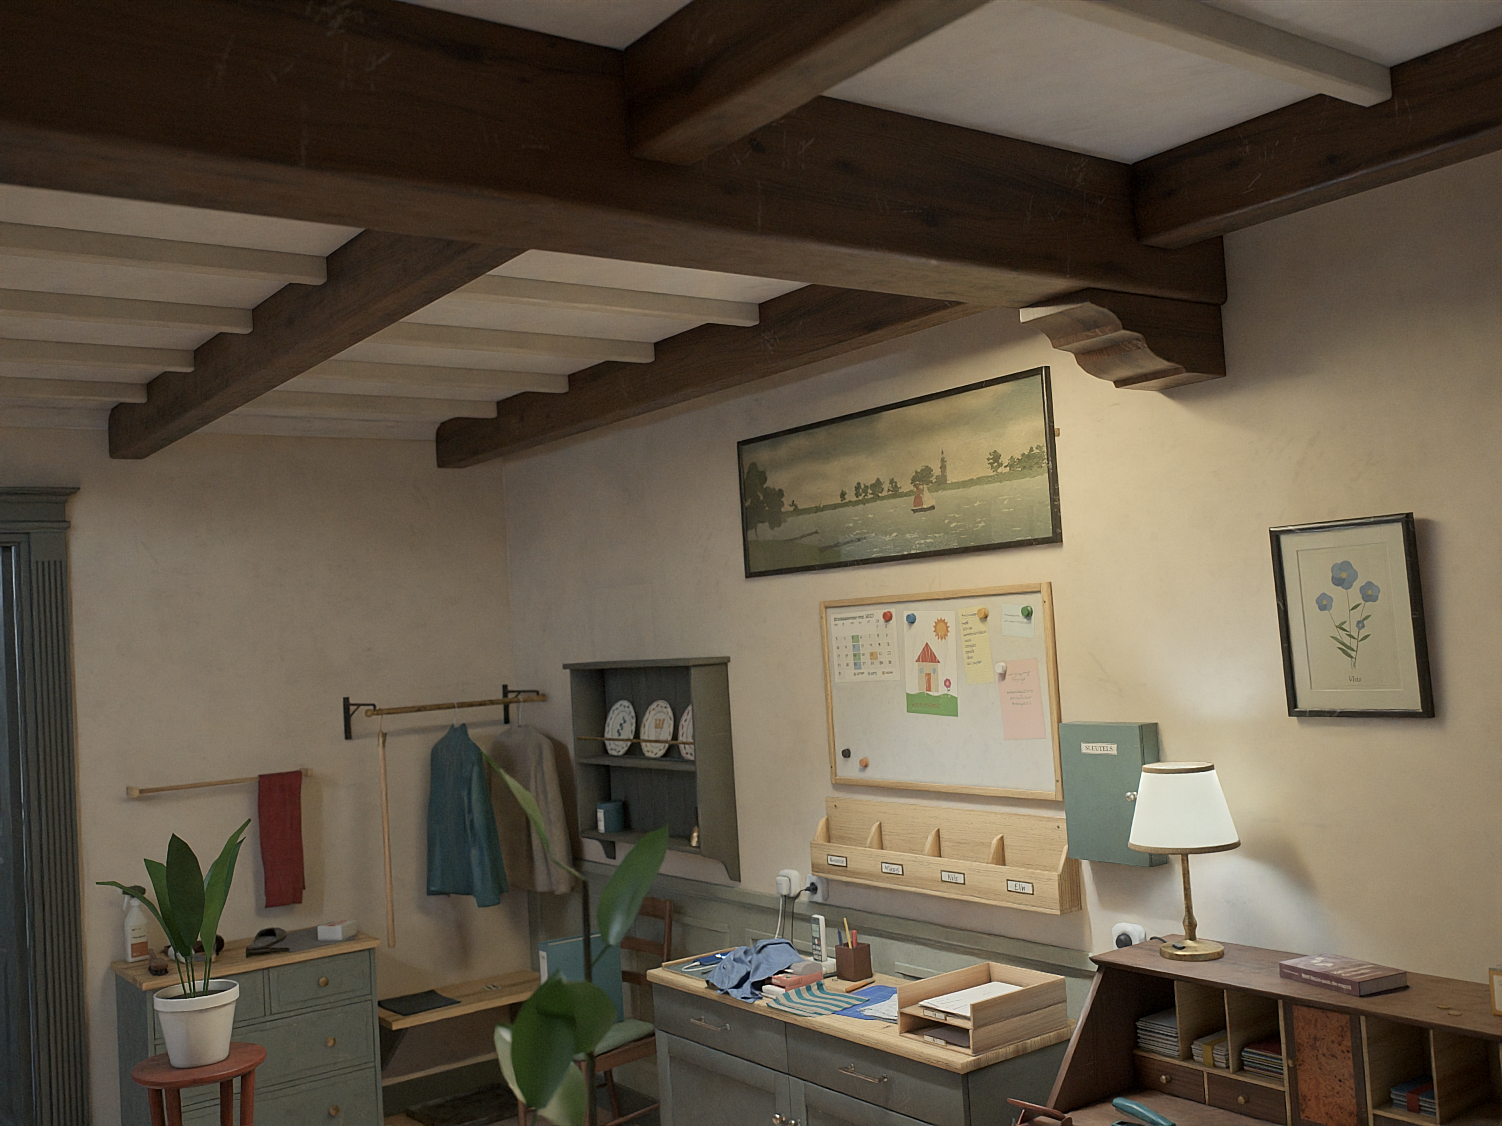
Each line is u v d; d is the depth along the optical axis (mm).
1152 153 3017
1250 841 3241
